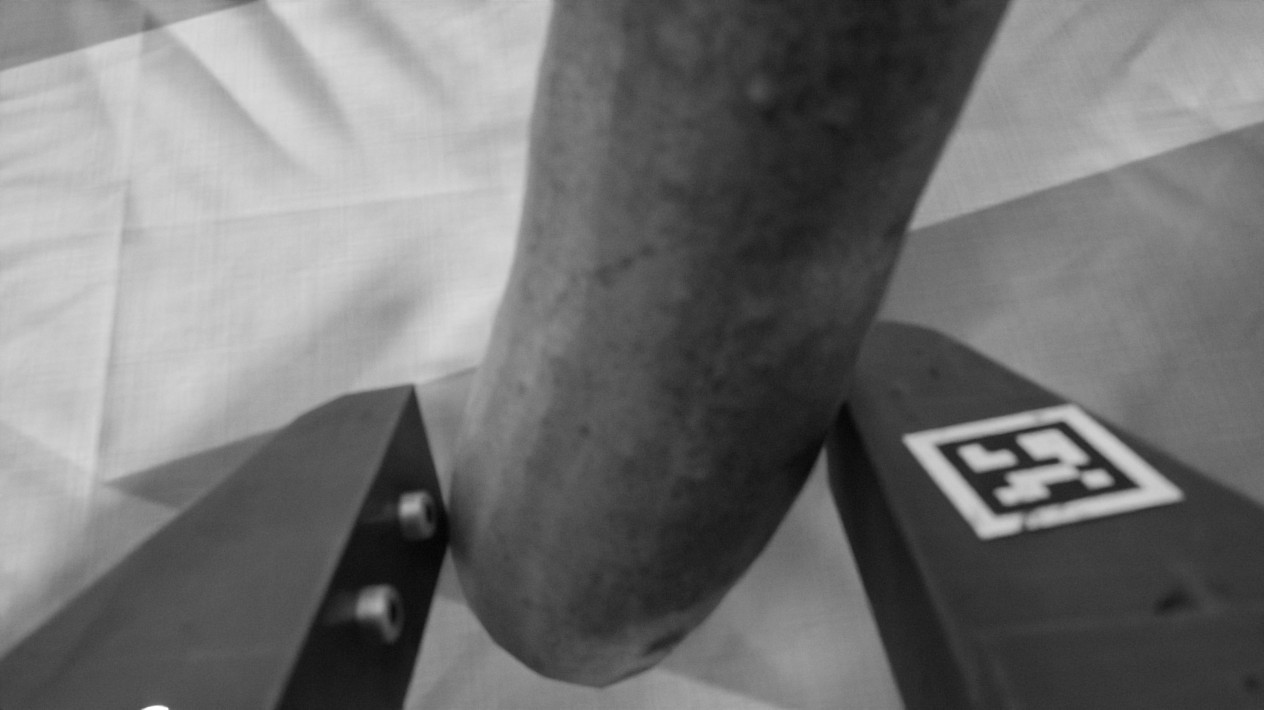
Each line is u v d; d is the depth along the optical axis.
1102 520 0.094
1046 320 0.318
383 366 0.309
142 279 0.324
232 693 0.090
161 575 0.109
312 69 0.366
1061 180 0.343
